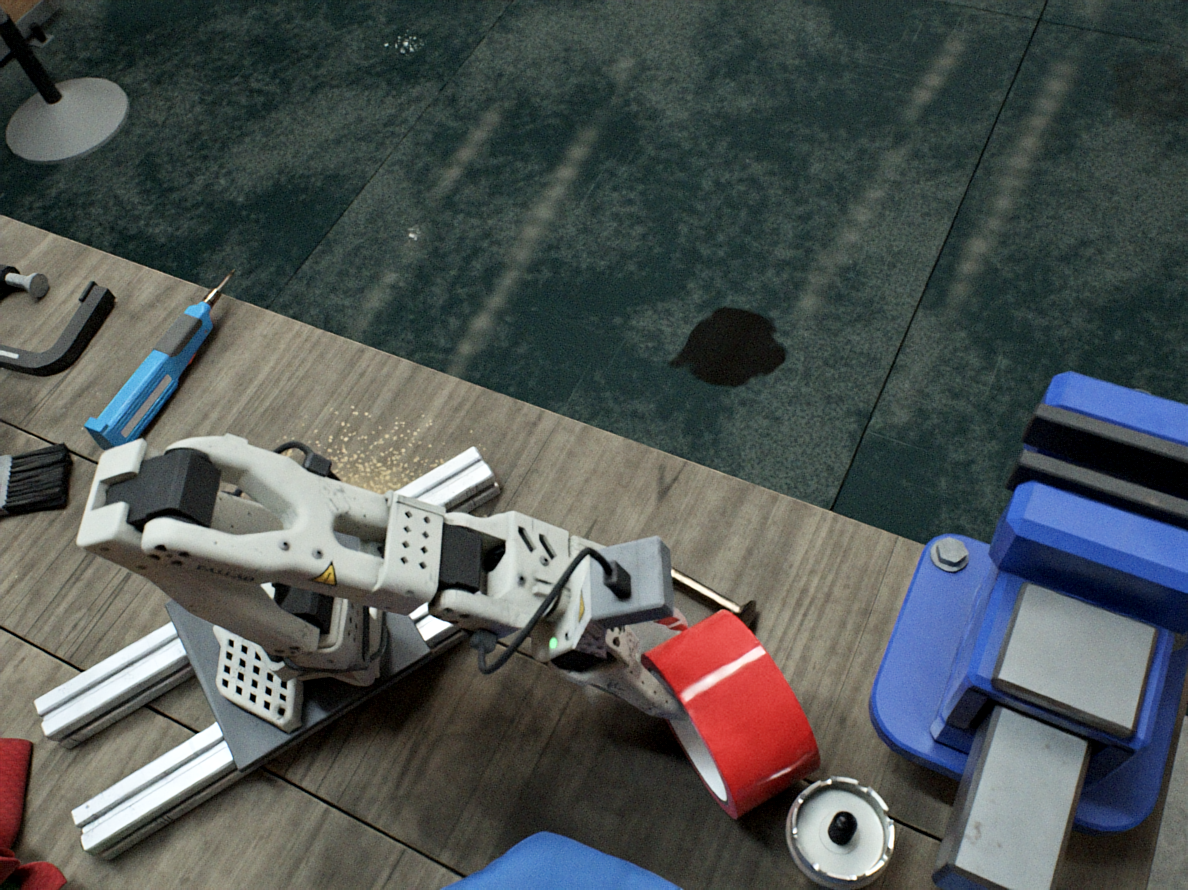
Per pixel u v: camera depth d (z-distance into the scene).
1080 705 0.447
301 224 2.207
